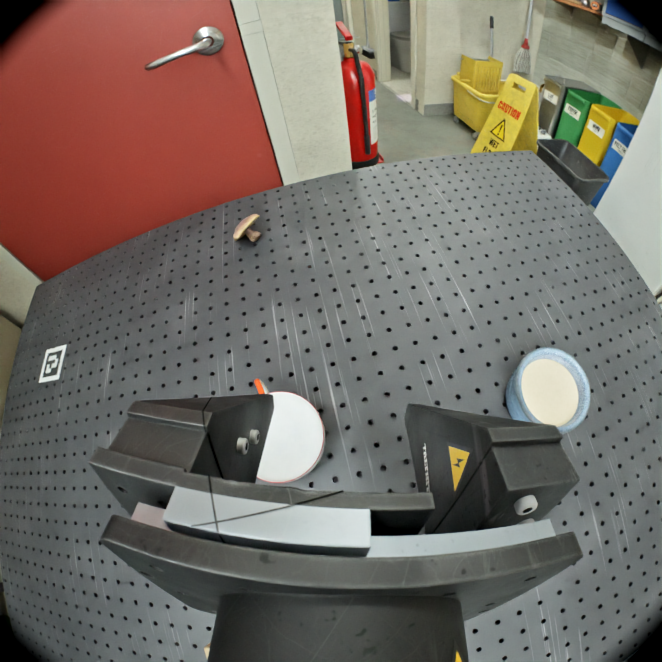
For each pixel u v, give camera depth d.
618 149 1.031
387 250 0.432
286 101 0.589
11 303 0.793
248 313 0.410
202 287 0.445
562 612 0.188
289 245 0.460
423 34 1.450
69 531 0.285
